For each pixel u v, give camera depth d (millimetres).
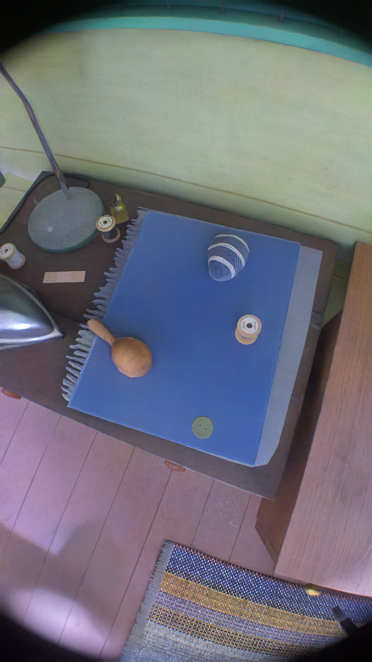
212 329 421
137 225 507
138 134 432
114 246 496
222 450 368
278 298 432
